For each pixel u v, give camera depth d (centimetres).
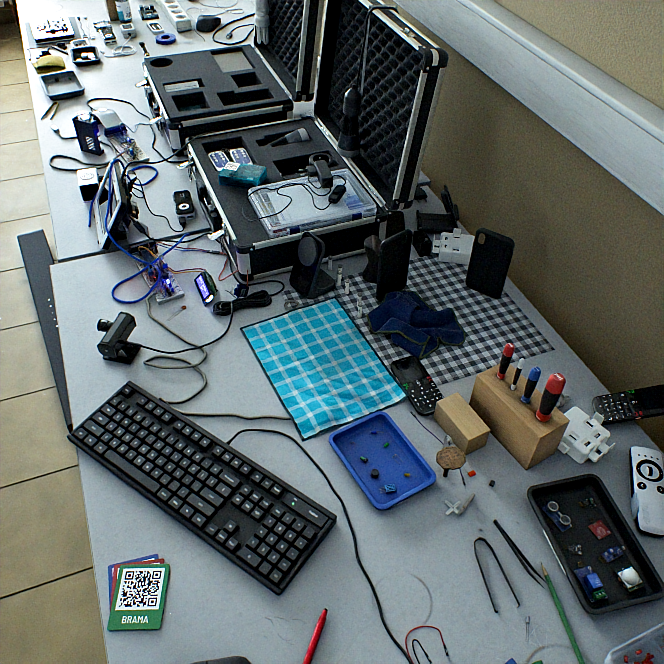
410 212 154.3
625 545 95.8
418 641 86.0
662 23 94.3
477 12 126.4
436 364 120.5
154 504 99.4
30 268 237.5
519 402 103.1
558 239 129.1
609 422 110.6
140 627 86.4
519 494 101.9
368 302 131.9
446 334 124.1
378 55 138.1
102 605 88.6
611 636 87.1
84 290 132.9
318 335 124.9
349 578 92.0
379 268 125.3
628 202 109.2
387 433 109.2
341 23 150.6
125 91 194.8
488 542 95.3
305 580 91.6
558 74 109.3
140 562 92.8
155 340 123.5
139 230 136.9
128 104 189.1
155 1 247.0
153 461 102.8
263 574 90.6
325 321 127.6
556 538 96.6
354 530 97.1
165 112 166.2
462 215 162.1
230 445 107.2
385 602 89.7
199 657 84.2
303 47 161.1
